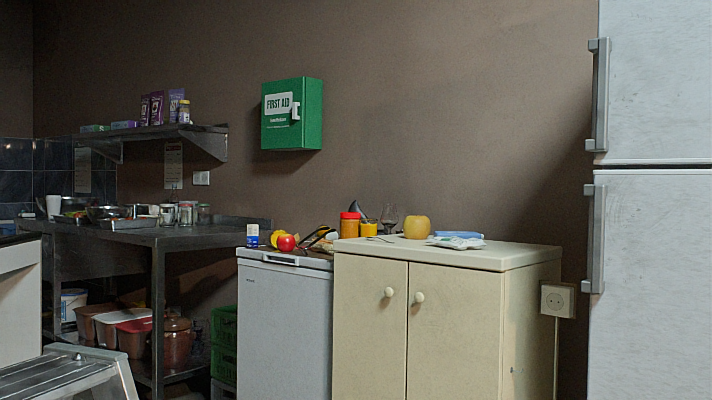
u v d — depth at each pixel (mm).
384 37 2575
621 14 1253
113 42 4299
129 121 3563
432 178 2413
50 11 5083
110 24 4328
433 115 2405
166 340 2732
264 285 2184
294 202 2986
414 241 1883
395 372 1731
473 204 2284
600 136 1239
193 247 2713
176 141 3735
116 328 3070
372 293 1788
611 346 1275
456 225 2338
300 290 2050
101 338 3121
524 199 2141
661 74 1202
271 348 2161
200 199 3560
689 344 1173
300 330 2053
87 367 1119
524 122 2137
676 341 1189
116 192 4282
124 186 4213
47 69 5145
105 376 1101
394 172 2546
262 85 2934
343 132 2749
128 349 2922
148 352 2935
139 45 4040
